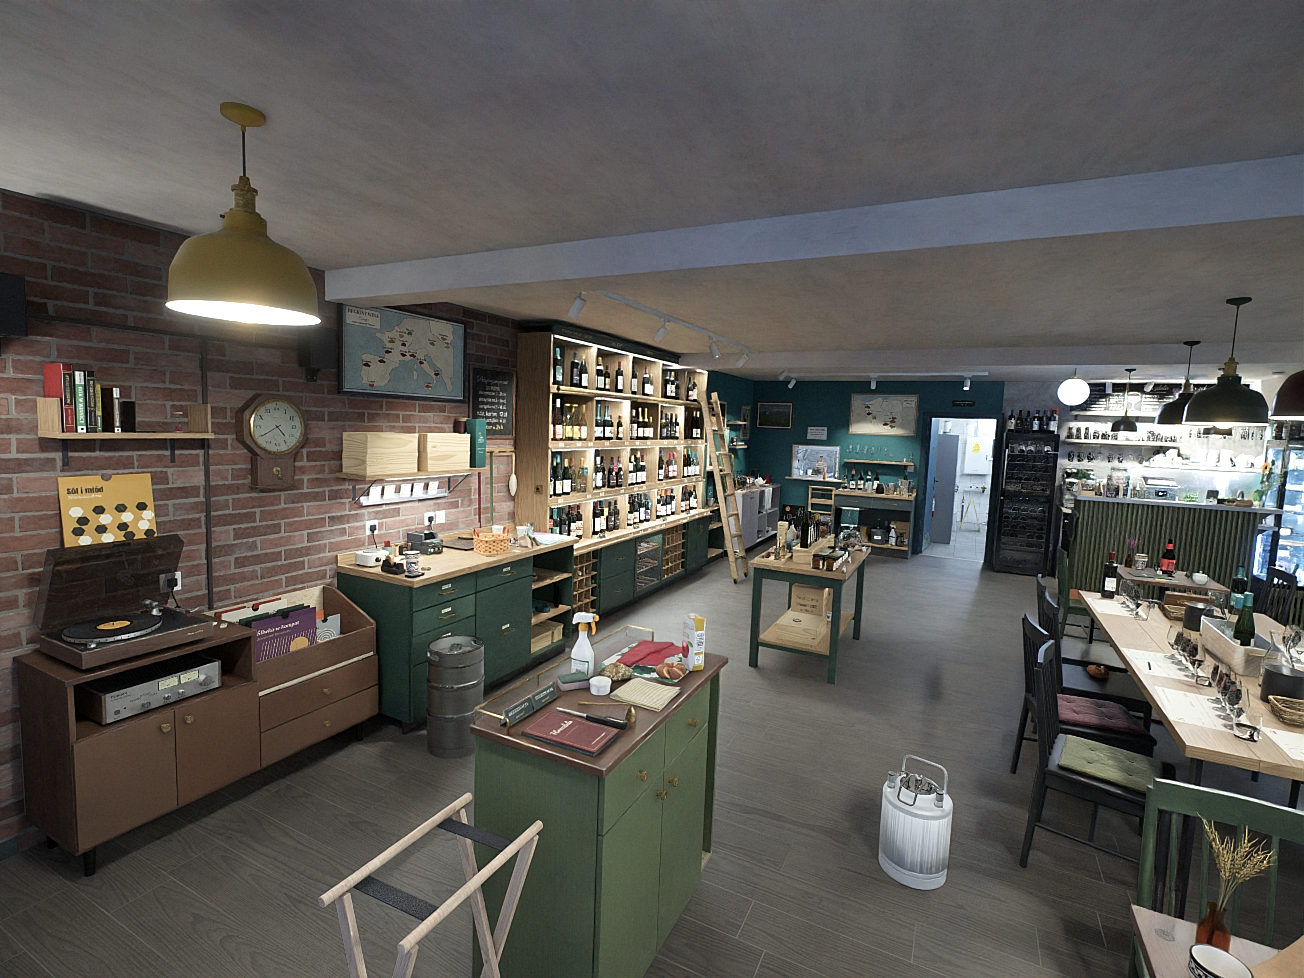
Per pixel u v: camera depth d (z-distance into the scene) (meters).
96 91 1.557
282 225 2.626
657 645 2.474
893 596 6.846
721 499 7.149
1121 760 2.563
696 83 1.420
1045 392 8.409
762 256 2.322
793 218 2.261
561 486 5.073
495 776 1.784
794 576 4.501
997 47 1.248
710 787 2.454
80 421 2.405
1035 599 6.943
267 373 3.199
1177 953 1.277
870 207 2.140
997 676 4.669
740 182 1.984
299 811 2.792
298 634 3.045
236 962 2.019
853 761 3.390
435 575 3.483
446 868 2.474
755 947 2.152
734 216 2.306
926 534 9.659
